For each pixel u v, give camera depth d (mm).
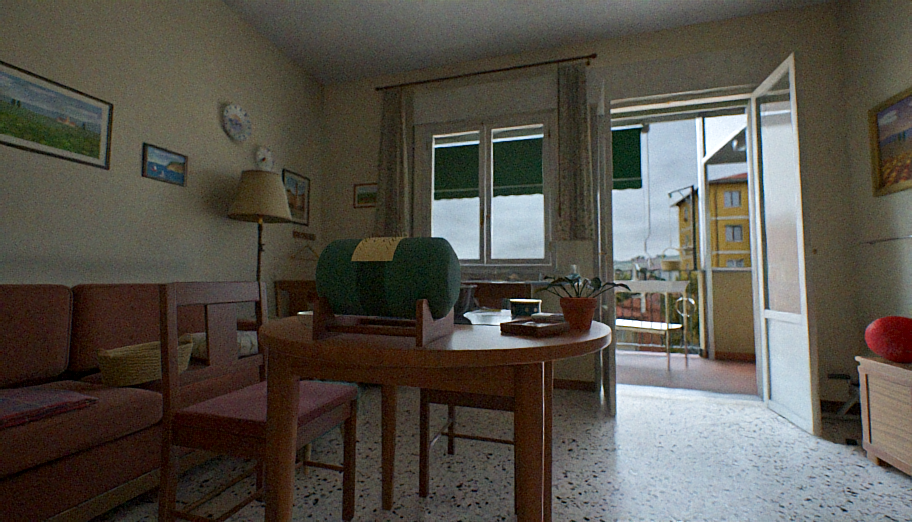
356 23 2948
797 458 1875
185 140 2447
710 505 1477
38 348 1525
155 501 1477
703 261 4398
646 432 2182
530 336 820
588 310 931
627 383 3215
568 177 2992
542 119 3231
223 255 2710
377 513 1412
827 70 2661
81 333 1673
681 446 2001
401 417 2390
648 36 3015
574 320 939
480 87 3358
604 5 2736
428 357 653
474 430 2193
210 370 1286
